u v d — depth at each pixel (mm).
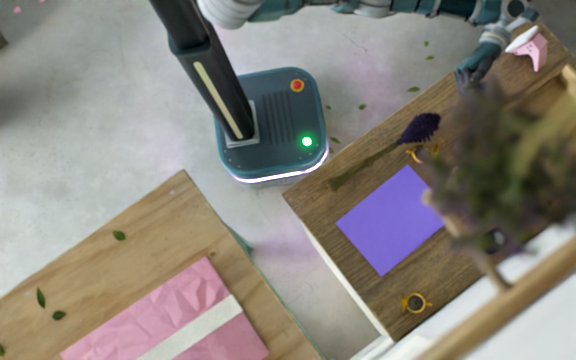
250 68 2347
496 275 597
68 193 2276
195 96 2334
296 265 2172
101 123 2330
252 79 2075
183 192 1314
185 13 1228
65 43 2413
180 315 1246
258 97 2059
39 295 1280
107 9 2435
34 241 2243
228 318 1238
